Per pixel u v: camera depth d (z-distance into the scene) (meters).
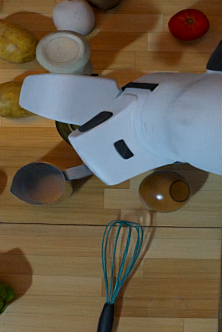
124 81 0.847
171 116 0.360
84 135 0.408
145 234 0.832
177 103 0.357
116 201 0.836
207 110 0.326
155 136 0.391
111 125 0.408
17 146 0.846
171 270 0.827
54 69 0.681
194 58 0.845
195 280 0.824
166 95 0.382
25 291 0.832
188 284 0.824
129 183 0.837
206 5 0.850
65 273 0.832
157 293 0.825
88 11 0.803
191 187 0.834
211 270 0.824
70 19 0.797
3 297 0.771
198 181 0.834
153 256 0.829
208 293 0.822
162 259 0.828
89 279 0.830
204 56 0.845
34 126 0.847
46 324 0.827
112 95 0.463
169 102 0.373
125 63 0.848
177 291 0.824
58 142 0.844
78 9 0.795
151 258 0.829
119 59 0.849
